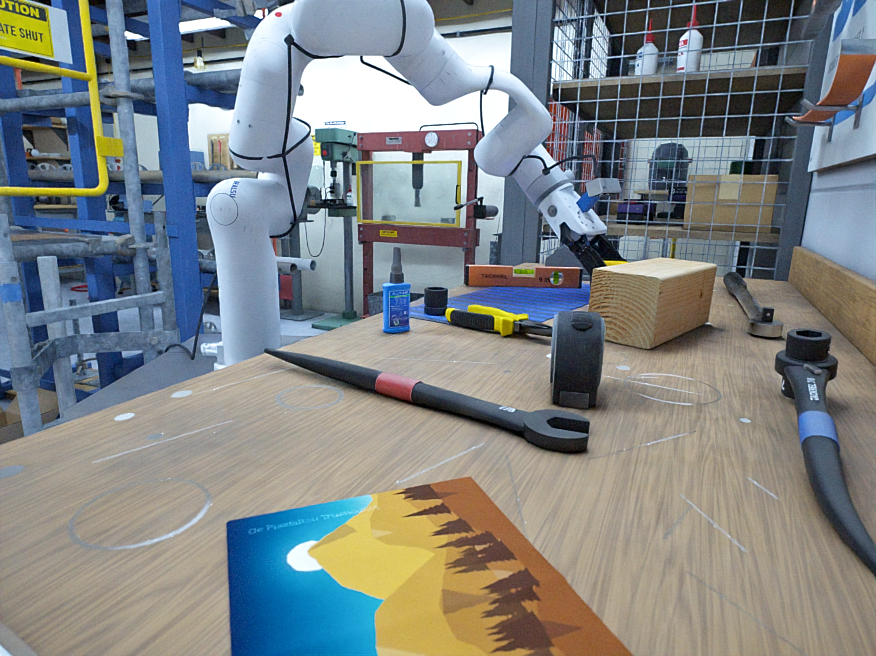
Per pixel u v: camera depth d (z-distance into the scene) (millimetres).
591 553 281
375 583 255
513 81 869
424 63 835
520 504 324
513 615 237
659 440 414
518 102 883
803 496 340
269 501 322
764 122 2024
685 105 1694
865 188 813
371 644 220
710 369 591
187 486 337
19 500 318
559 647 221
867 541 280
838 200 968
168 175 1948
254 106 801
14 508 310
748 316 827
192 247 2043
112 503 317
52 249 1684
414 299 4463
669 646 224
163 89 1877
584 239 932
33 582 252
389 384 482
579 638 226
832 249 965
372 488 339
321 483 343
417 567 266
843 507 303
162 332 1766
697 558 279
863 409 485
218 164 2274
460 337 702
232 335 891
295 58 816
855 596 254
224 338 904
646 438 417
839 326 775
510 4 3899
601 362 471
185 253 2018
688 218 1434
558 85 1467
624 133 2458
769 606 247
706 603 248
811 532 303
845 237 889
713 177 1387
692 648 223
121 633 224
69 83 2078
